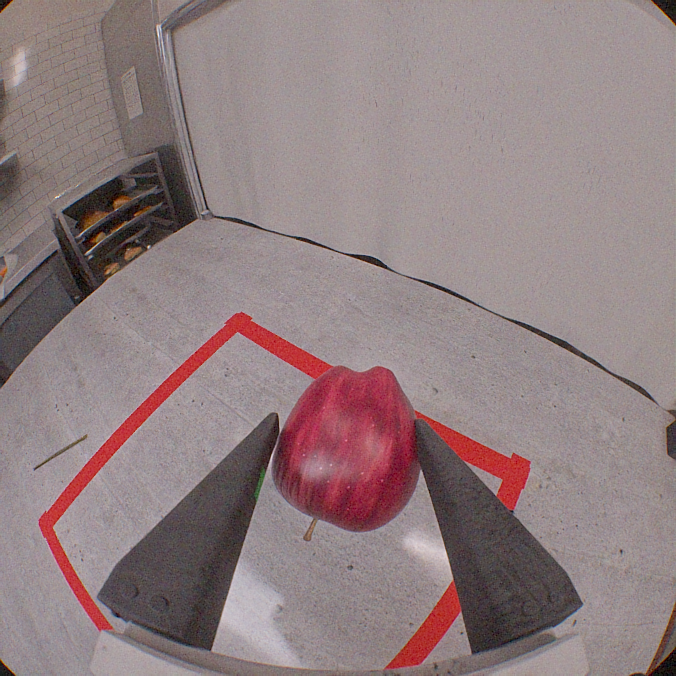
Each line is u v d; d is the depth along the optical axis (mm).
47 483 283
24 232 865
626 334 327
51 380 434
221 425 380
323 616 212
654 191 177
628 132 157
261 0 265
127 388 423
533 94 220
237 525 68
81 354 481
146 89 772
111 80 803
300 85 405
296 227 686
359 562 256
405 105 343
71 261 1229
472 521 64
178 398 410
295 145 518
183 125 607
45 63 398
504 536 56
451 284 536
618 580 143
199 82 495
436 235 484
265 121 498
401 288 552
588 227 294
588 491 258
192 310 544
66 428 361
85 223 909
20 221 814
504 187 349
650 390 327
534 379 396
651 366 310
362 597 226
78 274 1306
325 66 351
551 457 307
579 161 242
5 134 465
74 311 589
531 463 308
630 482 240
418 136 369
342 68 342
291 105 449
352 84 362
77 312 584
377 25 258
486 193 377
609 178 224
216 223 809
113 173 816
